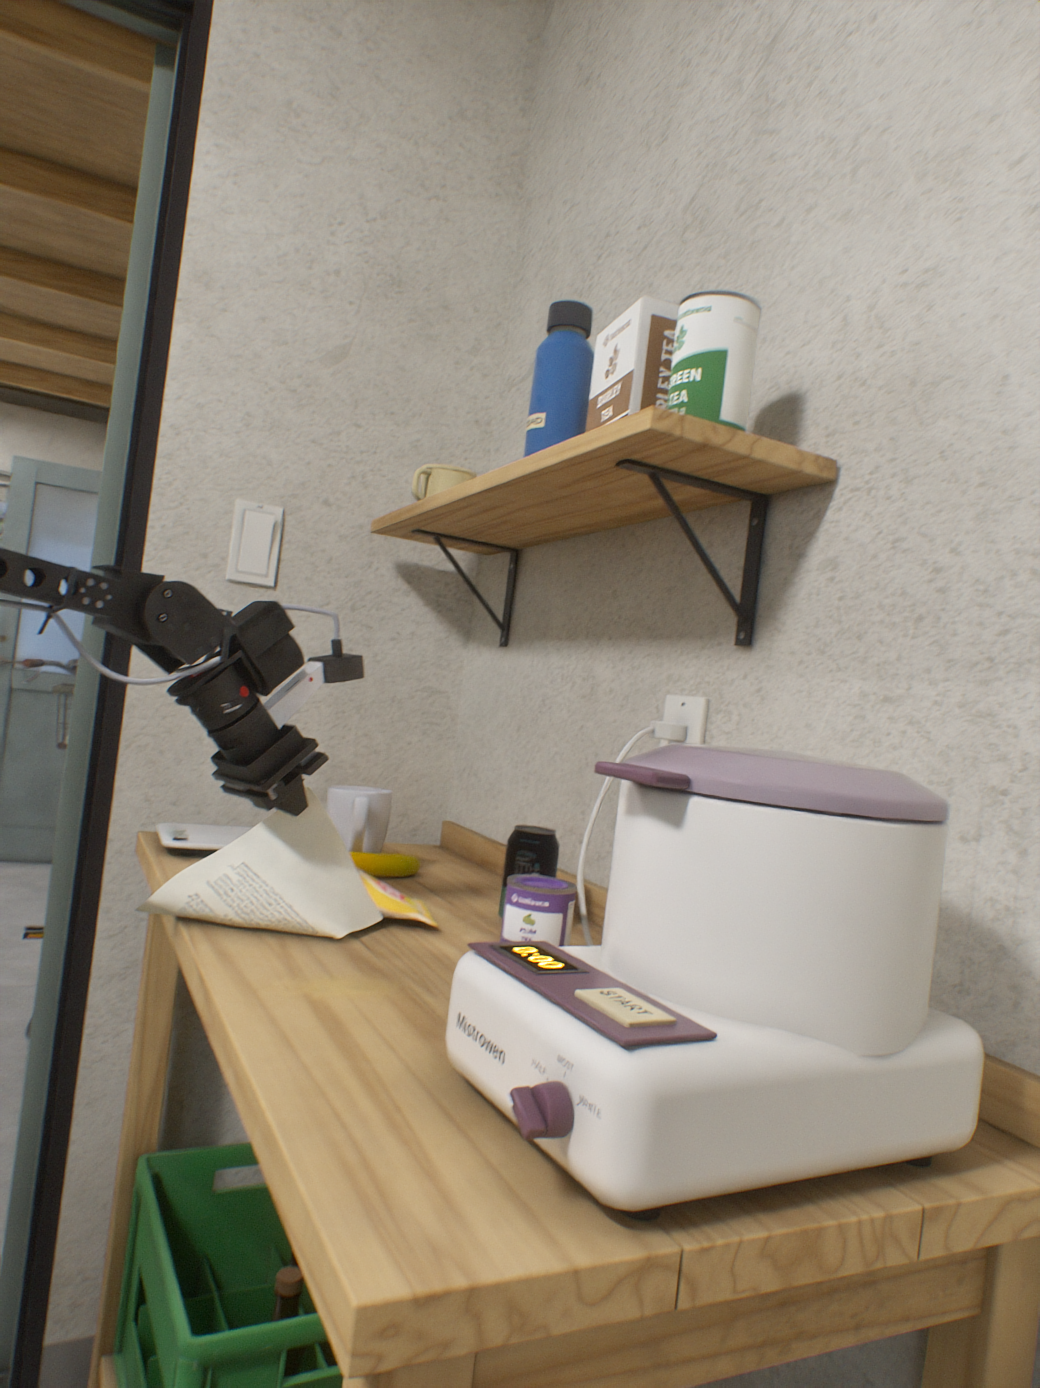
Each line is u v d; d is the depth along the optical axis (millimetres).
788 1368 793
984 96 762
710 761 544
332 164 1458
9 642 4785
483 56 1558
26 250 3989
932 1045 539
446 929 988
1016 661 680
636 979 550
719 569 1000
